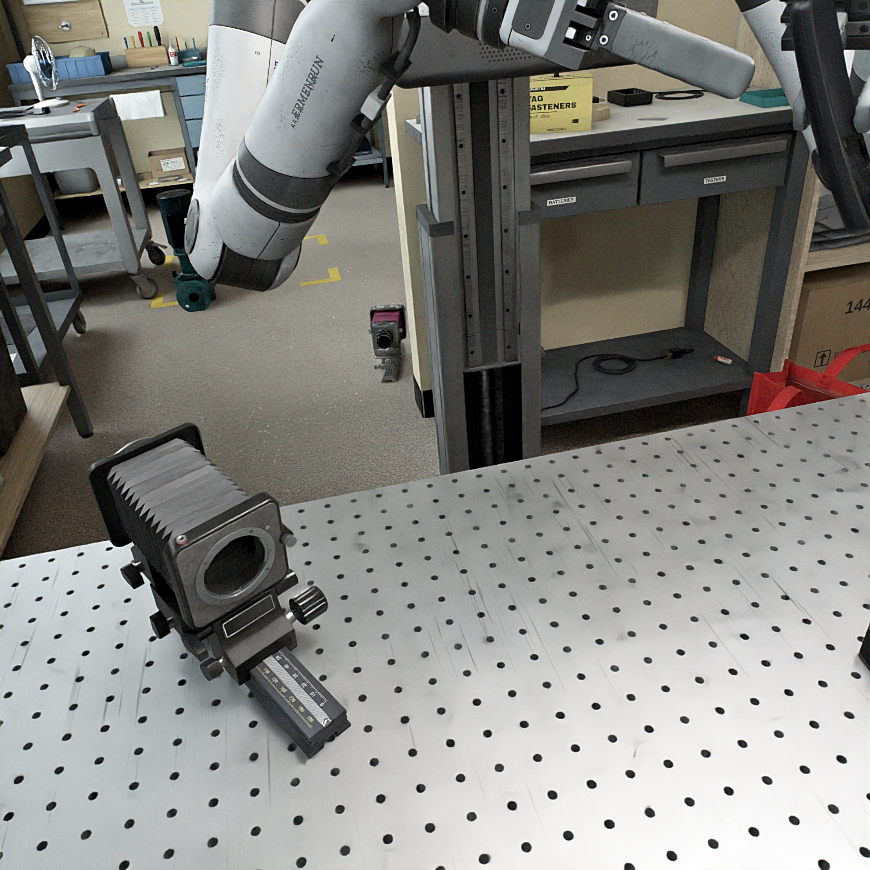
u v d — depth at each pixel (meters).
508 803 0.442
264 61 0.654
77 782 0.475
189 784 0.468
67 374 2.334
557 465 0.735
